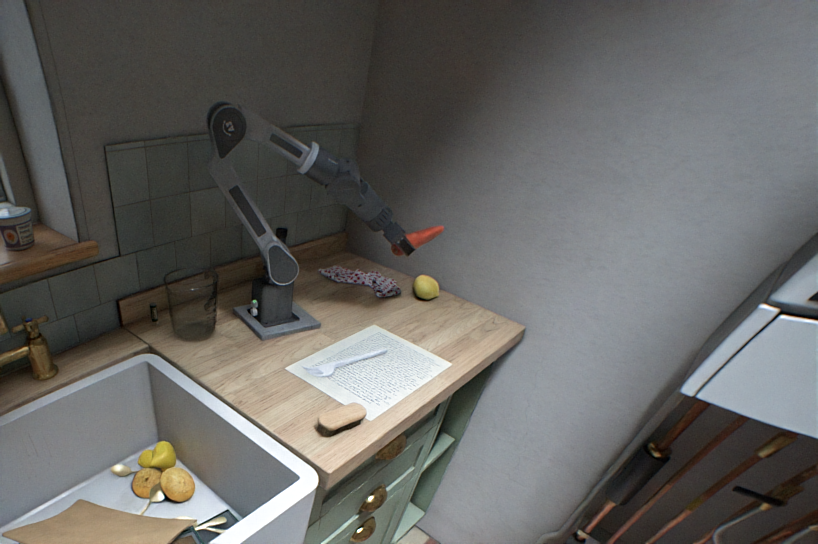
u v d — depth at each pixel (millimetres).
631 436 1010
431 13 897
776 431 821
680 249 795
